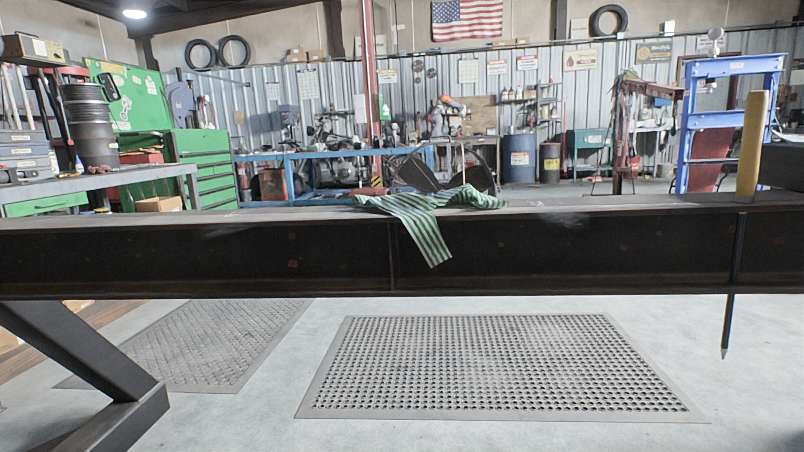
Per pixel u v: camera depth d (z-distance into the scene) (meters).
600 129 7.024
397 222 0.773
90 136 2.341
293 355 2.001
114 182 2.281
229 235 0.894
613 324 2.111
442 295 0.795
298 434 1.464
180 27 8.025
